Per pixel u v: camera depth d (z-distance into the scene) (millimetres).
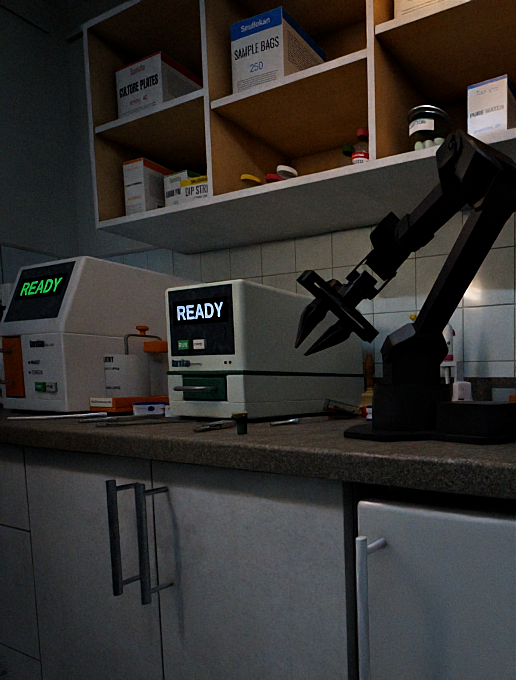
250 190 964
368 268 1160
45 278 962
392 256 650
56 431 671
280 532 542
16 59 1463
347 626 514
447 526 440
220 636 597
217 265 1368
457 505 456
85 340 934
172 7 1075
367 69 835
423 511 451
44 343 919
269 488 544
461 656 443
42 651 779
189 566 612
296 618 542
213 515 586
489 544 424
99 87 1169
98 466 678
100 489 680
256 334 779
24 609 793
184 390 764
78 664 737
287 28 982
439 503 464
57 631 755
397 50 868
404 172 858
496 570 423
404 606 465
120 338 996
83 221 1613
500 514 428
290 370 854
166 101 1137
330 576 517
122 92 1183
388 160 830
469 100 863
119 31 1148
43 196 1534
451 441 534
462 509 443
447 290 542
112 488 608
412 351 620
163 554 632
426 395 589
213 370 784
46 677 780
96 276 950
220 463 538
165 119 1097
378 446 497
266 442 527
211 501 586
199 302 785
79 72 1566
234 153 1058
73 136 1602
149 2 1061
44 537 751
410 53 876
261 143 1131
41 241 1531
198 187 1097
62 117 1580
